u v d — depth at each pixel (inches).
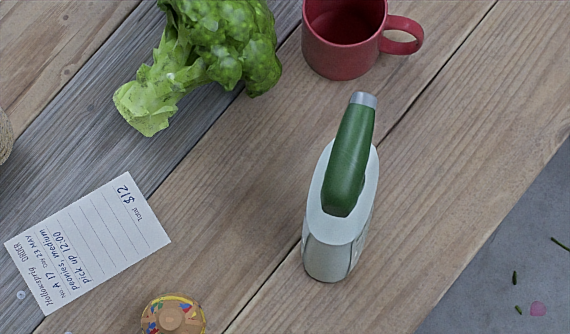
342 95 48.59
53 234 47.14
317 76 48.80
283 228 47.18
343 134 37.21
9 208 47.46
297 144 48.06
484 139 48.07
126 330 46.18
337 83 48.72
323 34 49.11
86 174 47.80
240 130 48.23
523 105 48.43
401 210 47.34
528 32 49.24
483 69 48.84
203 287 46.59
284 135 48.17
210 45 44.03
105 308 46.40
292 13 49.52
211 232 47.15
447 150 47.96
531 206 83.71
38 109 48.52
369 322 46.20
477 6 49.55
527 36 49.20
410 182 47.63
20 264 46.83
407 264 46.78
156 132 48.23
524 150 47.94
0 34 49.36
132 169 47.84
